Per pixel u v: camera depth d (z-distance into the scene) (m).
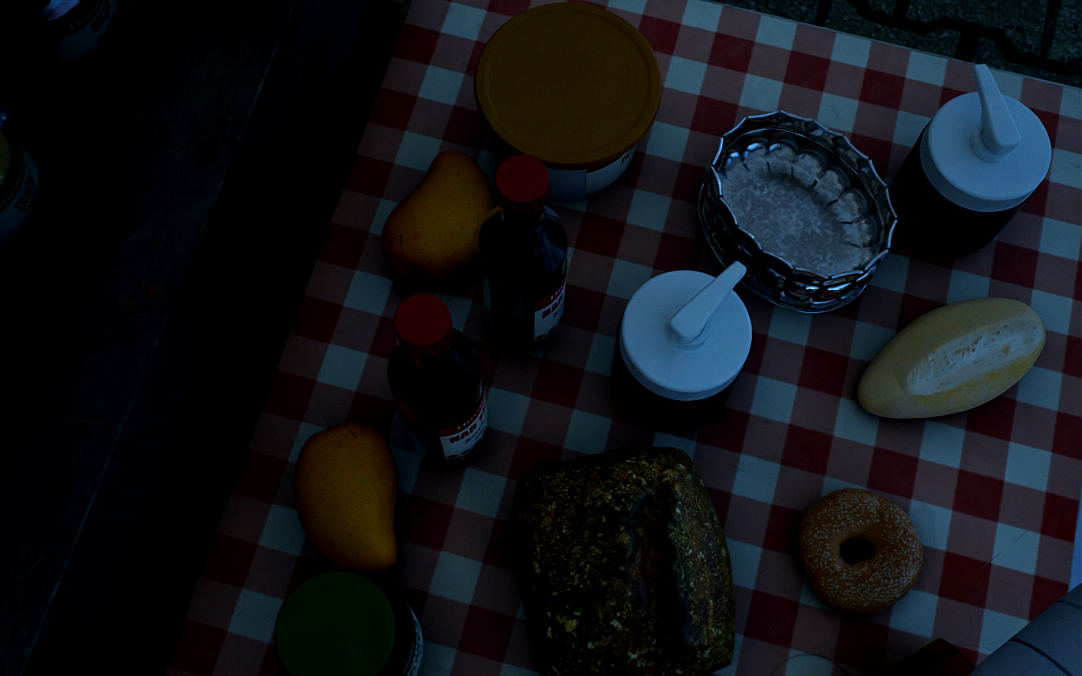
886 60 0.997
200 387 0.823
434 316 0.667
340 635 0.707
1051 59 1.862
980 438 0.890
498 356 0.908
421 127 0.972
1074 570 1.056
